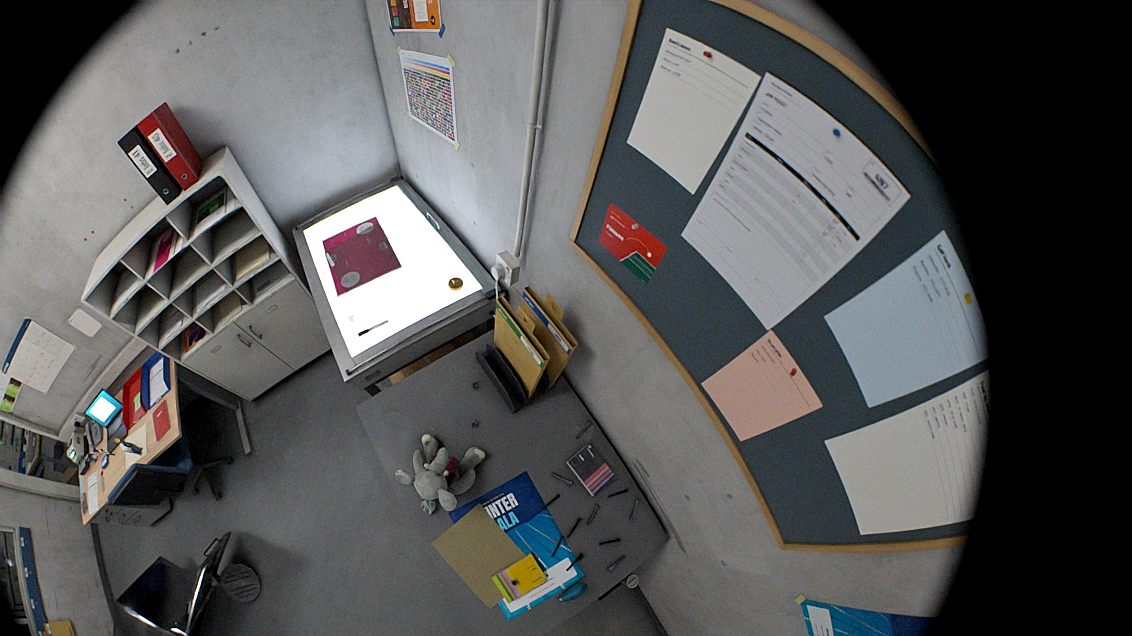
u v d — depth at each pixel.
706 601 0.796
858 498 0.220
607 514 0.923
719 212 0.308
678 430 0.660
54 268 0.483
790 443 0.348
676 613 1.090
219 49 0.440
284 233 1.433
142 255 0.787
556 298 0.896
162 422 1.170
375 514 1.733
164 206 0.687
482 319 1.249
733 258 0.328
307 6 0.483
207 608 1.426
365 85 0.962
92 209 0.516
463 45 0.484
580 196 0.562
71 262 0.560
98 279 0.596
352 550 1.653
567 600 0.829
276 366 1.826
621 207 0.474
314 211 1.438
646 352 0.649
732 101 0.185
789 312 0.279
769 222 0.246
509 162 0.692
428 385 1.093
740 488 0.513
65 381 0.844
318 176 1.270
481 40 0.434
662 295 0.506
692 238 0.377
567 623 1.476
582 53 0.306
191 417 1.963
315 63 0.744
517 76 0.453
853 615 0.204
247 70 0.599
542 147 0.557
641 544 0.879
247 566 1.579
